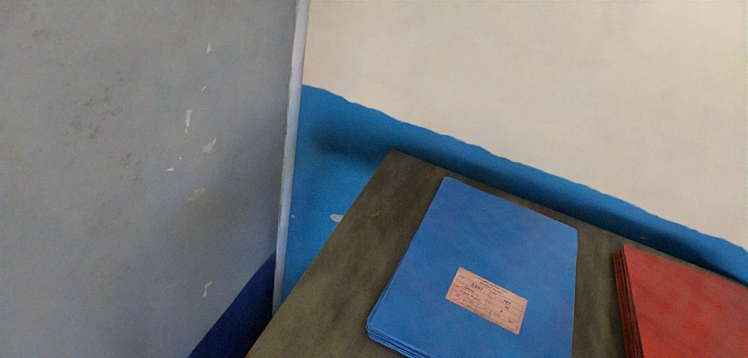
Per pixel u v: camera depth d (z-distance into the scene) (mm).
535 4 647
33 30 322
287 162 942
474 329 521
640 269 663
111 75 421
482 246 641
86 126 414
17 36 310
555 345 526
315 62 828
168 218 609
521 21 667
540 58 687
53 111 370
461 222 674
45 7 324
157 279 634
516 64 705
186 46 514
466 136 803
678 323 586
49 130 373
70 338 488
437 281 569
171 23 475
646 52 628
